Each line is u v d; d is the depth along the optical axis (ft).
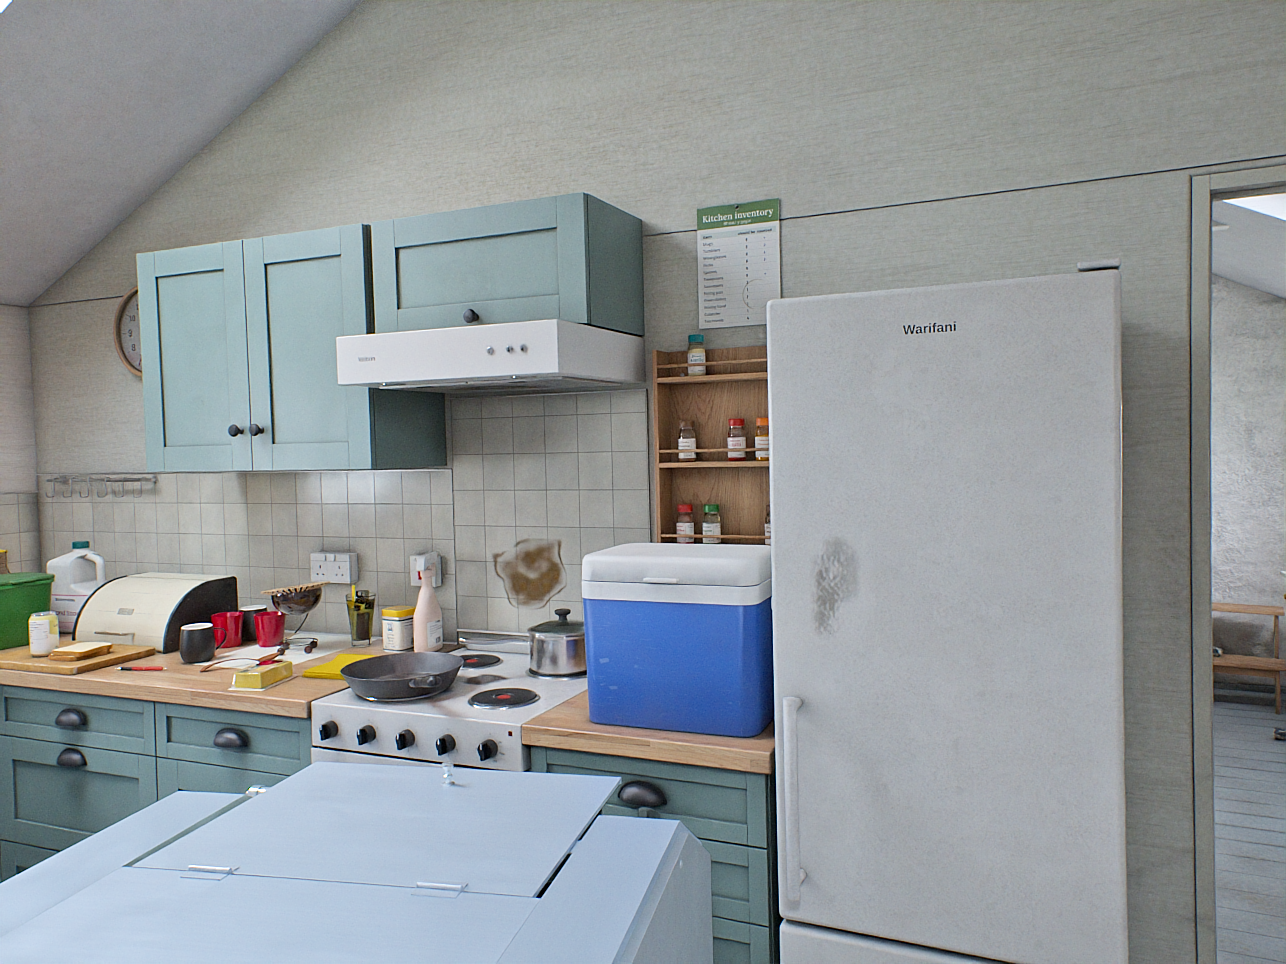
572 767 6.338
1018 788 5.038
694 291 7.902
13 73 8.178
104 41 8.272
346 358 7.484
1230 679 17.943
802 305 5.382
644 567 6.141
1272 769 13.758
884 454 5.235
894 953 5.343
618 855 4.319
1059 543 4.903
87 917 3.912
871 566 5.292
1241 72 6.316
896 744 5.282
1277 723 15.862
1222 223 14.149
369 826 4.759
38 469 11.284
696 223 7.868
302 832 4.706
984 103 6.943
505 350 6.898
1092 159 6.679
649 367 8.096
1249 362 17.600
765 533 7.567
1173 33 6.458
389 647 8.735
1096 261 4.803
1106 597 4.828
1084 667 4.883
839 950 5.467
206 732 7.678
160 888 4.141
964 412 5.058
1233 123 6.344
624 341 7.722
